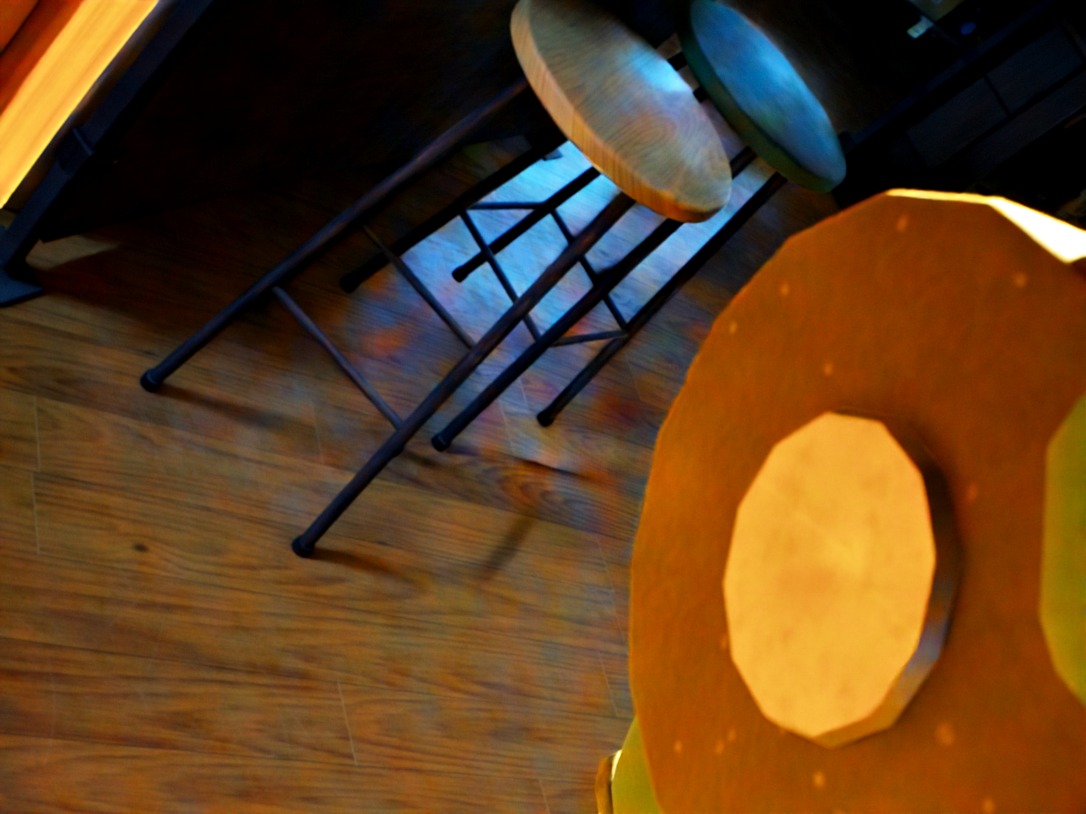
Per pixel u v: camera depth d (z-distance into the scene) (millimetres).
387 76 1773
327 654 1655
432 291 2153
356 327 1974
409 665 1750
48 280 1574
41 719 1324
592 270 2083
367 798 1600
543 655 1951
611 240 2667
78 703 1365
